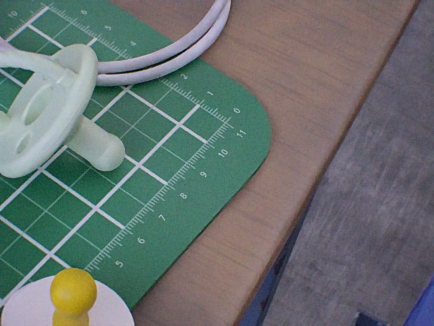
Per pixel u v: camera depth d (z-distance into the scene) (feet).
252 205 1.381
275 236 1.360
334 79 1.525
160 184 1.368
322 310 5.083
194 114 1.440
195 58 1.497
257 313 2.721
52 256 1.286
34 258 1.280
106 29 1.505
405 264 5.299
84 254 1.294
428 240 5.402
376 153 5.675
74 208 1.329
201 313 1.281
